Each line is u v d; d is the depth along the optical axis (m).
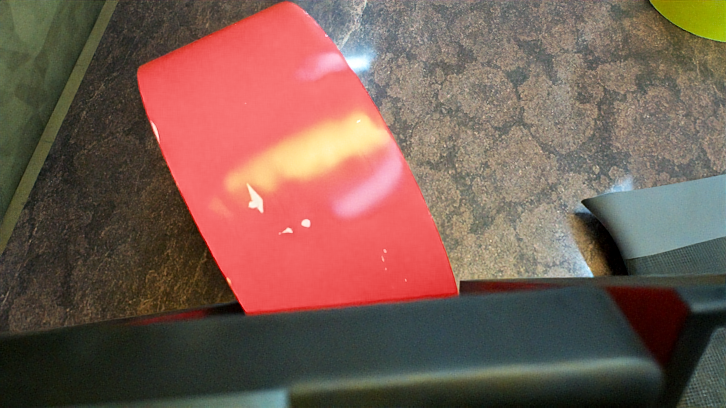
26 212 0.247
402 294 0.111
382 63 0.270
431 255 0.110
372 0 0.289
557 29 0.271
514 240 0.223
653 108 0.246
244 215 0.100
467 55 0.268
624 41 0.264
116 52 0.287
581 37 0.268
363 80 0.266
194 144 0.103
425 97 0.258
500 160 0.240
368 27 0.281
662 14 0.269
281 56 0.112
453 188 0.236
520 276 0.216
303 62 0.110
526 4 0.280
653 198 0.204
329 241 0.102
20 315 0.225
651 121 0.243
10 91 0.251
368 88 0.263
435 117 0.253
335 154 0.103
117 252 0.234
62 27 0.281
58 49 0.280
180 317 0.079
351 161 0.103
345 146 0.103
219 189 0.100
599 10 0.274
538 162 0.238
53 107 0.282
